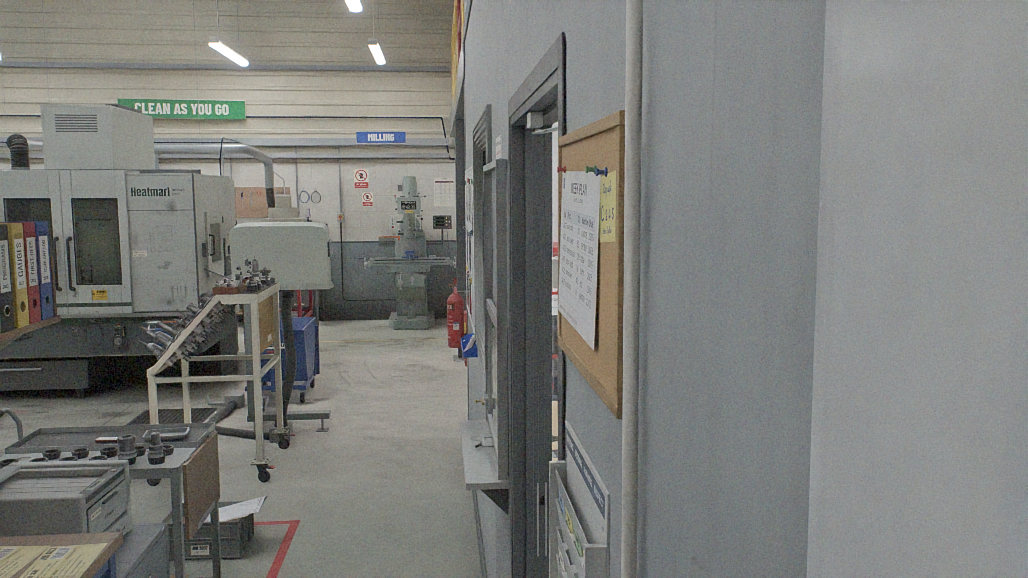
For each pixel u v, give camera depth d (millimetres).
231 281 5459
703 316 640
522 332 2275
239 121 11851
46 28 11487
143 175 7383
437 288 12340
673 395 725
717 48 599
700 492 654
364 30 11855
